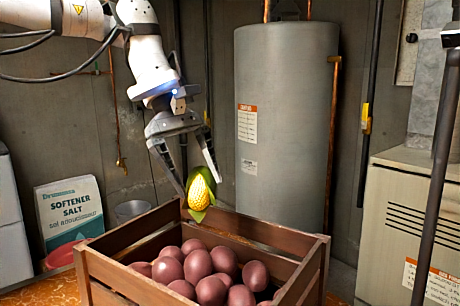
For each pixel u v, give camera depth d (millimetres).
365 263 1045
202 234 797
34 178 2070
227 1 2496
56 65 2025
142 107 2394
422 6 1041
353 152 1888
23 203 2057
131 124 2420
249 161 1716
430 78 991
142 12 574
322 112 1601
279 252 1761
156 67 568
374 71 1002
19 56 1893
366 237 1025
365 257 1041
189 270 621
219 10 2588
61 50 2027
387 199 948
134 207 2502
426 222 502
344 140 1920
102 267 569
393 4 1576
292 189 1657
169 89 565
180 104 565
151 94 548
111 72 2200
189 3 2534
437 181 479
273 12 1658
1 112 1890
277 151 1613
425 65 995
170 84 541
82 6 526
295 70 1499
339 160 1971
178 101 557
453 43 434
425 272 519
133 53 576
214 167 604
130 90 526
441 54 957
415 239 905
